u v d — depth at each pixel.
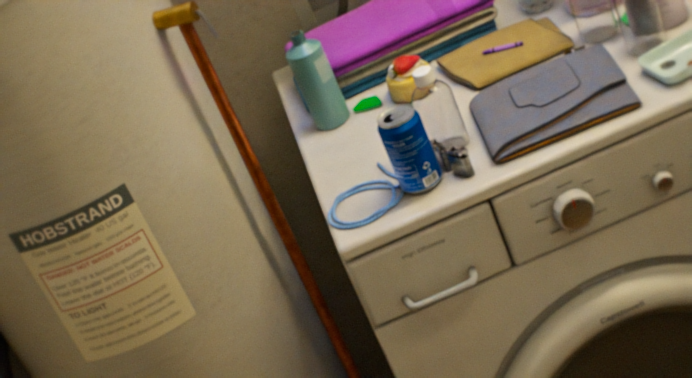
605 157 1.754
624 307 1.823
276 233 2.155
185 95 1.926
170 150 1.892
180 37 1.955
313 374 2.185
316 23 2.394
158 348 1.972
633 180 1.781
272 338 2.091
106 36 1.785
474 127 1.882
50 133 1.773
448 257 1.779
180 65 1.927
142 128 1.849
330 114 2.025
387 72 2.106
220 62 2.397
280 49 2.409
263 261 2.078
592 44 1.958
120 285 1.905
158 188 1.885
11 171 1.788
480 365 1.888
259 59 2.410
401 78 2.004
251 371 2.067
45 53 1.730
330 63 2.068
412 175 1.760
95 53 1.775
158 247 1.907
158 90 1.869
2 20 1.688
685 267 1.854
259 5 2.360
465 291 1.819
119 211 1.857
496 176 1.750
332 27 2.153
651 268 1.851
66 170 1.803
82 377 2.004
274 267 2.107
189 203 1.930
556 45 1.971
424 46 2.092
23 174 1.792
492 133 1.804
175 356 1.987
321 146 2.008
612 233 1.823
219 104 1.936
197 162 1.940
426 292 1.799
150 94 1.855
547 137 1.758
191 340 1.988
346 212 1.817
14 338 2.029
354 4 2.392
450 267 1.788
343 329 2.738
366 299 1.785
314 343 2.202
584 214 1.763
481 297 1.830
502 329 1.864
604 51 1.877
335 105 2.022
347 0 2.213
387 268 1.767
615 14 2.012
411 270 1.777
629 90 1.782
